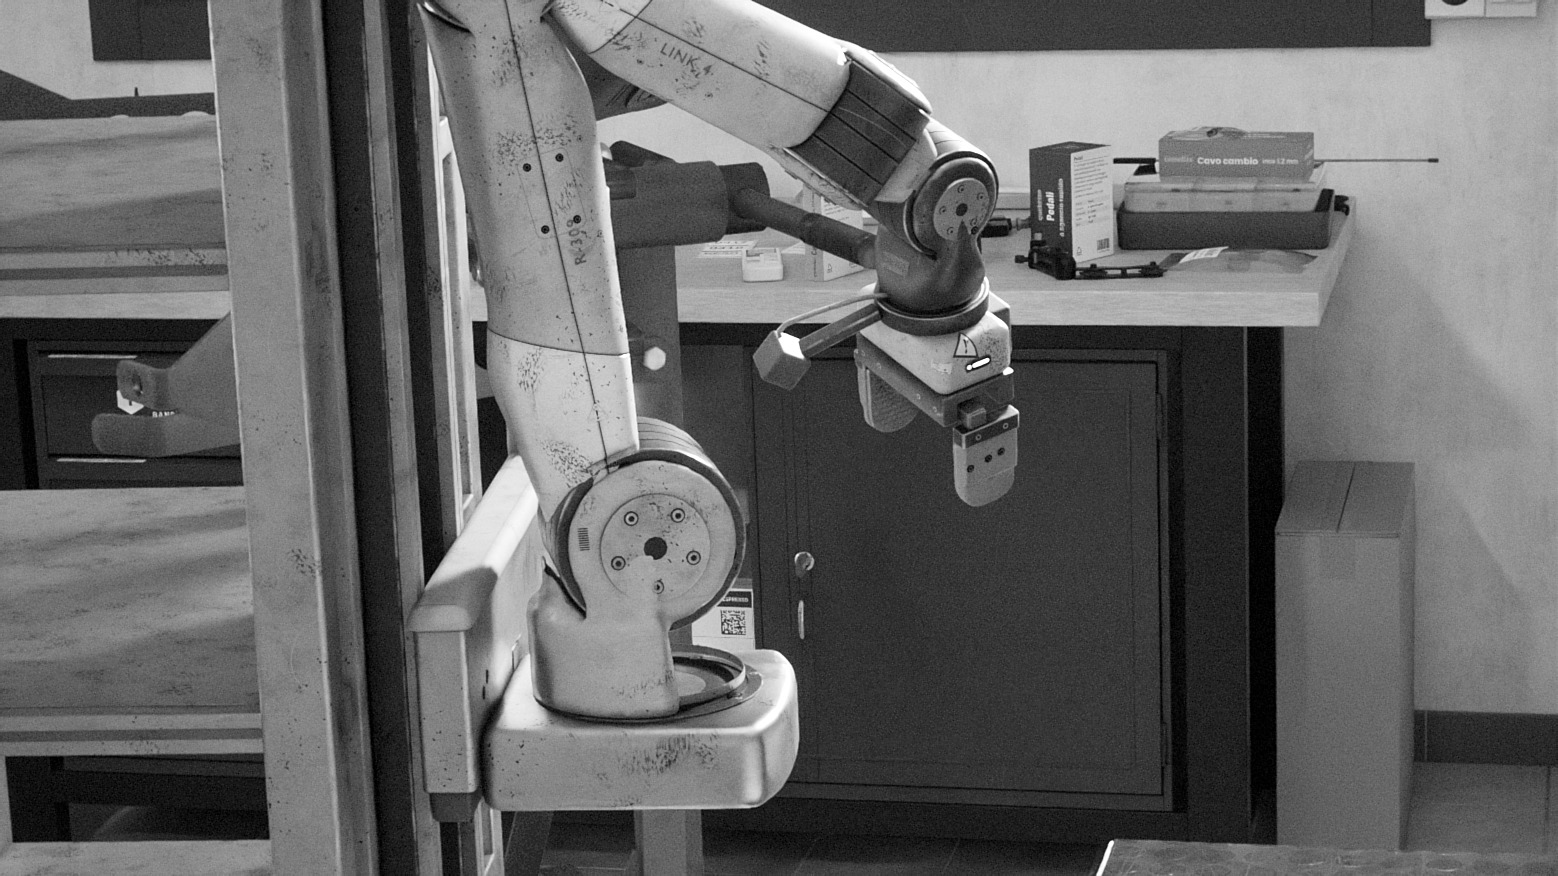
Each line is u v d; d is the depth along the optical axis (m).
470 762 2.019
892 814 4.860
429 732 2.016
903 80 2.029
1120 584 4.706
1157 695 4.731
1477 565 5.348
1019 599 4.742
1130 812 4.784
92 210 2.029
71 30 5.648
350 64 1.948
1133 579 4.701
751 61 1.999
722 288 4.700
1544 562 5.325
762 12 2.016
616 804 2.036
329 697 1.950
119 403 4.965
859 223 4.770
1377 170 5.244
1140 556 4.691
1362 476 5.133
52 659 2.070
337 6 1.941
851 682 4.822
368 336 1.983
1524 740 5.385
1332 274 4.756
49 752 1.971
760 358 2.131
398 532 2.010
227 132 1.879
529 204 1.988
